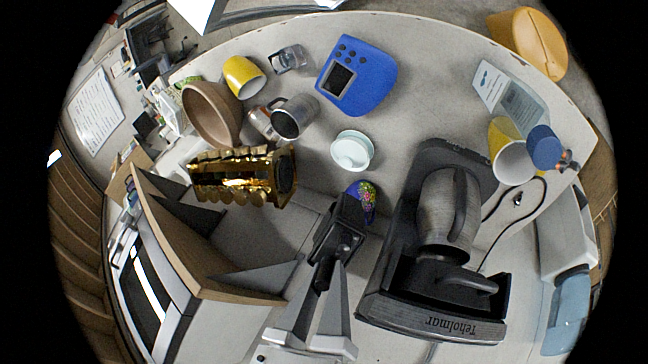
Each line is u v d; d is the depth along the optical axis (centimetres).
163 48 117.2
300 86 35.4
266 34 25.7
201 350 18.8
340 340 8.4
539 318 22.5
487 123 21.8
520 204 27.5
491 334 10.4
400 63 22.7
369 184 49.7
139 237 24.7
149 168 108.5
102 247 52.8
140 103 133.7
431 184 30.3
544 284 30.9
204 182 51.7
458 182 21.5
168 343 12.0
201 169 46.8
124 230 21.1
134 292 20.5
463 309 20.2
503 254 47.5
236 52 31.5
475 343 10.7
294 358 7.7
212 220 65.5
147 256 29.9
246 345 35.4
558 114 8.8
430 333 13.0
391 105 30.3
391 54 22.1
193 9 16.7
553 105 8.9
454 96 22.3
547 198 20.1
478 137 25.0
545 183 18.5
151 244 22.8
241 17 30.1
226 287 24.3
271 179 42.5
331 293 12.9
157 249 22.2
